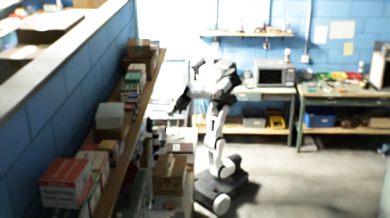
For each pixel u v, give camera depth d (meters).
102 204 1.625
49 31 2.222
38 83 1.507
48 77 1.595
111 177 1.796
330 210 4.255
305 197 4.455
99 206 1.614
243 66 5.599
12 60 1.951
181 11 5.354
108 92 2.596
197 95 3.465
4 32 5.301
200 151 5.346
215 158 4.224
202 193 4.221
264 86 5.210
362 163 5.077
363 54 5.481
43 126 1.590
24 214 1.436
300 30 5.393
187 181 3.141
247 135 5.742
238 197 4.457
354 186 4.639
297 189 4.588
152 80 2.885
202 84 4.007
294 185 4.657
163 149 3.581
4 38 5.822
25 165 1.436
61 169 1.455
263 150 5.367
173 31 5.454
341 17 5.314
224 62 3.997
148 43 2.867
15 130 1.357
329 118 5.204
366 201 4.390
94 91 2.281
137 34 3.594
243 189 4.482
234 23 5.387
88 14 2.954
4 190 1.289
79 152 1.775
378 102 4.983
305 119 5.313
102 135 2.029
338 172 4.898
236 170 4.531
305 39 5.434
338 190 4.570
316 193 4.520
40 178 1.404
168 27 5.437
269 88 5.214
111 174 1.817
